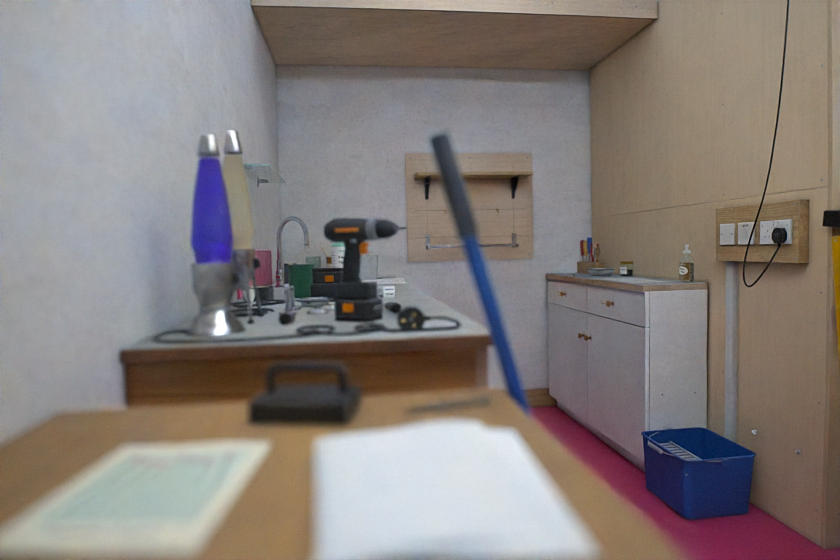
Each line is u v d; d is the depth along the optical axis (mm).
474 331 1105
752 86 2111
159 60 1243
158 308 1197
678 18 2569
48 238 762
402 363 1063
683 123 2563
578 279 3047
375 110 3397
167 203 1277
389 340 1043
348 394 719
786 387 1989
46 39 767
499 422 683
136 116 1099
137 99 1106
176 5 1378
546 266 3581
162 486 512
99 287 916
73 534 422
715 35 2313
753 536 1932
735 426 2262
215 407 778
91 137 901
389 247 3447
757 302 2125
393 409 750
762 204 2024
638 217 2999
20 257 695
